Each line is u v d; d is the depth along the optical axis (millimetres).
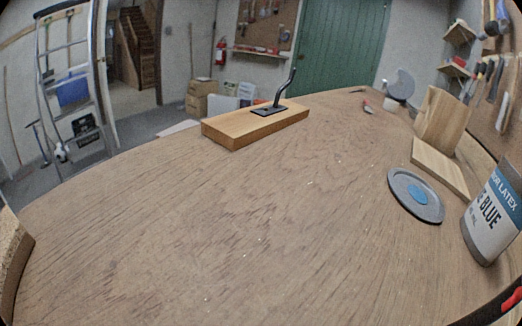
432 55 1054
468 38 387
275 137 264
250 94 2529
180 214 138
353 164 236
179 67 2545
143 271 94
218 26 2510
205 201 154
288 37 1913
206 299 90
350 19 1425
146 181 160
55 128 901
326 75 1924
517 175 55
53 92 1123
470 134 436
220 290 97
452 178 238
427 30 953
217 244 123
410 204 174
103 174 154
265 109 283
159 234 120
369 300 94
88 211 115
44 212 92
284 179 192
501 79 168
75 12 786
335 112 419
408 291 95
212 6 2266
